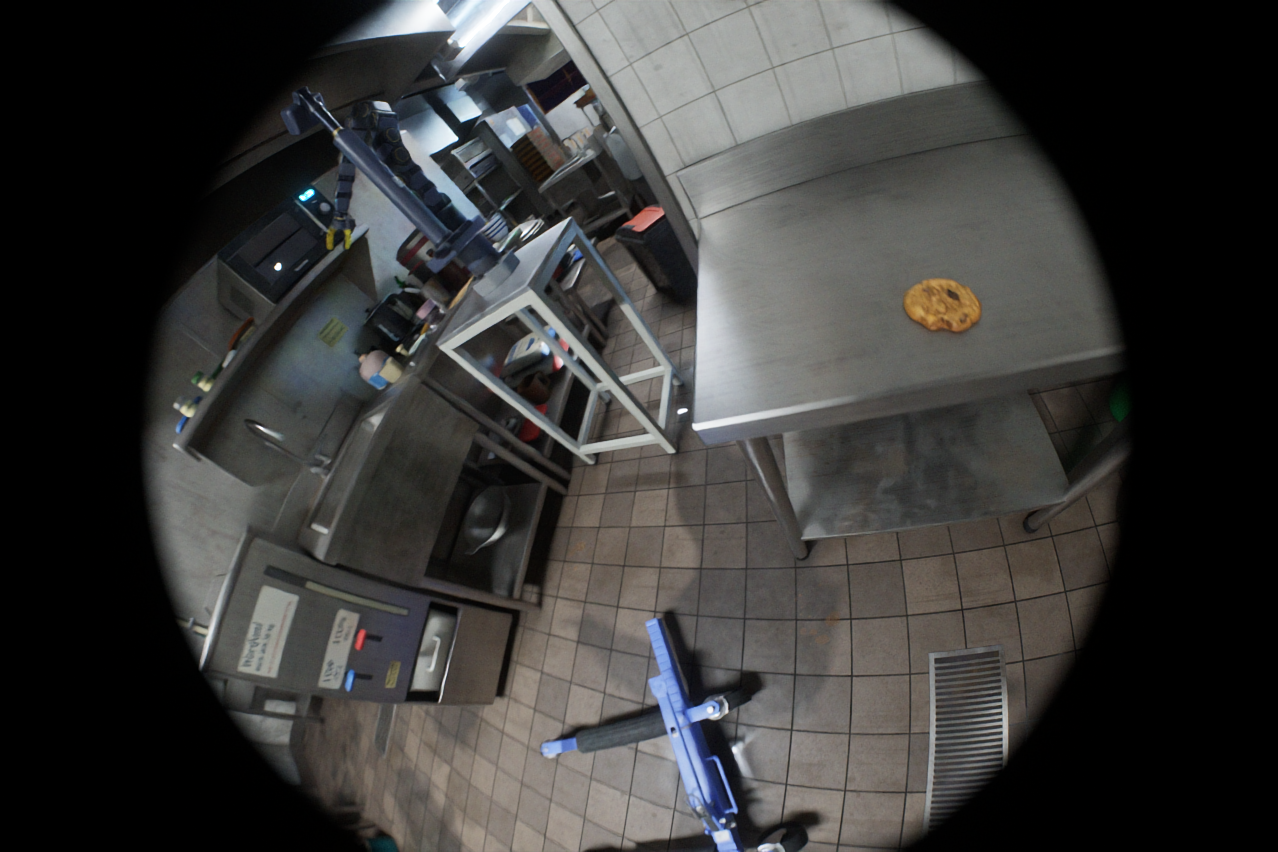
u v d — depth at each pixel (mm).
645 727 726
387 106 527
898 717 540
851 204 386
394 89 1214
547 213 5156
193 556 579
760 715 709
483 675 1049
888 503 652
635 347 1853
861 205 374
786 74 345
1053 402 637
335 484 1006
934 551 696
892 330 264
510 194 4870
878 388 247
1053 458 462
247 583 515
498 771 914
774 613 845
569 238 893
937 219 292
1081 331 154
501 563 1273
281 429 927
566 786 797
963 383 211
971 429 609
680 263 1695
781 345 325
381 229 1339
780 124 415
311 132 973
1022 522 583
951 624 585
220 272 598
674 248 1621
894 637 649
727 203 541
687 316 1765
